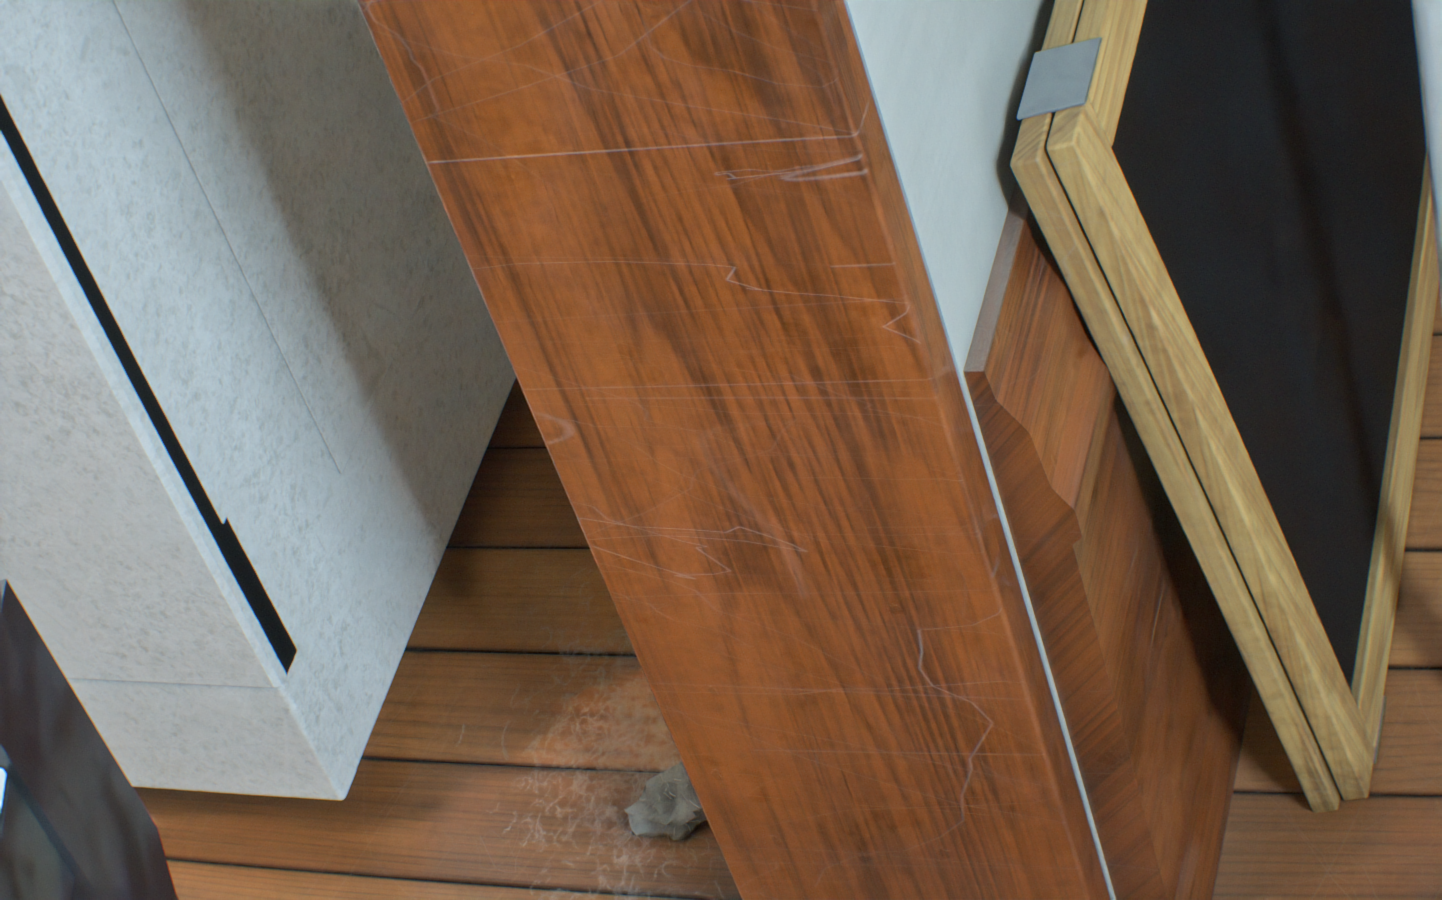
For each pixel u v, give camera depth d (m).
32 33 0.959
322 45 1.138
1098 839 0.986
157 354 1.032
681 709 0.969
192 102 1.051
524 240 0.834
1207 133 0.974
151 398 1.028
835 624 0.913
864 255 0.798
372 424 1.178
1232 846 1.040
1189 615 1.028
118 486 1.048
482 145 0.812
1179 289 0.931
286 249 1.113
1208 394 0.929
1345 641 1.038
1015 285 0.874
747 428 0.862
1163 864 0.994
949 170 0.839
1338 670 1.013
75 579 1.100
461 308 1.250
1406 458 1.117
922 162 0.817
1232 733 1.063
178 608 1.091
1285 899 1.016
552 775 1.175
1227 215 0.981
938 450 0.843
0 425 1.045
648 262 0.825
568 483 0.905
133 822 0.728
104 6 0.999
